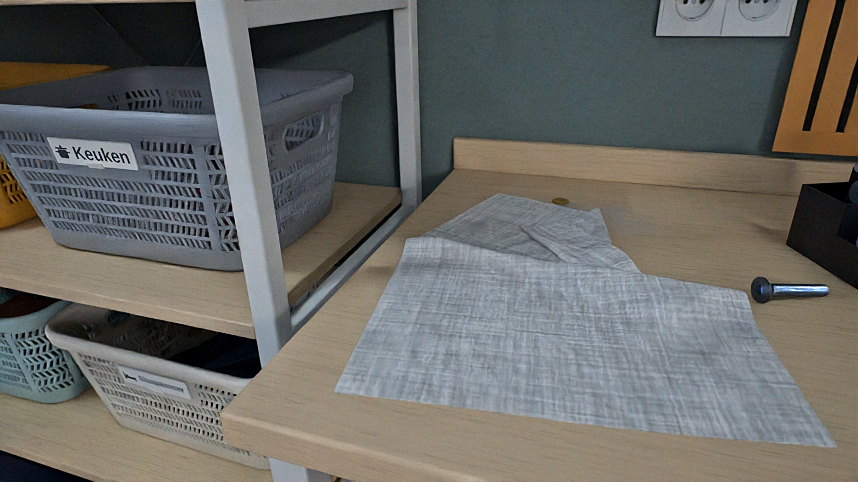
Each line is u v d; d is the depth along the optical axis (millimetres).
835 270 543
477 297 522
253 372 867
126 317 1016
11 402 947
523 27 781
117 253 708
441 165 908
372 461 356
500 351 446
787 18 667
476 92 840
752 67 708
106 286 646
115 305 626
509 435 365
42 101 754
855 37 643
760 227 652
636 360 431
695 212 699
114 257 716
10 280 675
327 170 773
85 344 753
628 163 792
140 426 852
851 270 524
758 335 456
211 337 1071
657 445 354
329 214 831
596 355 438
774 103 716
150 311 609
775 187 741
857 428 362
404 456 351
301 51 909
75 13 1032
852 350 437
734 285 533
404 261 594
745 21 682
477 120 857
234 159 483
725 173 755
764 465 337
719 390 397
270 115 580
